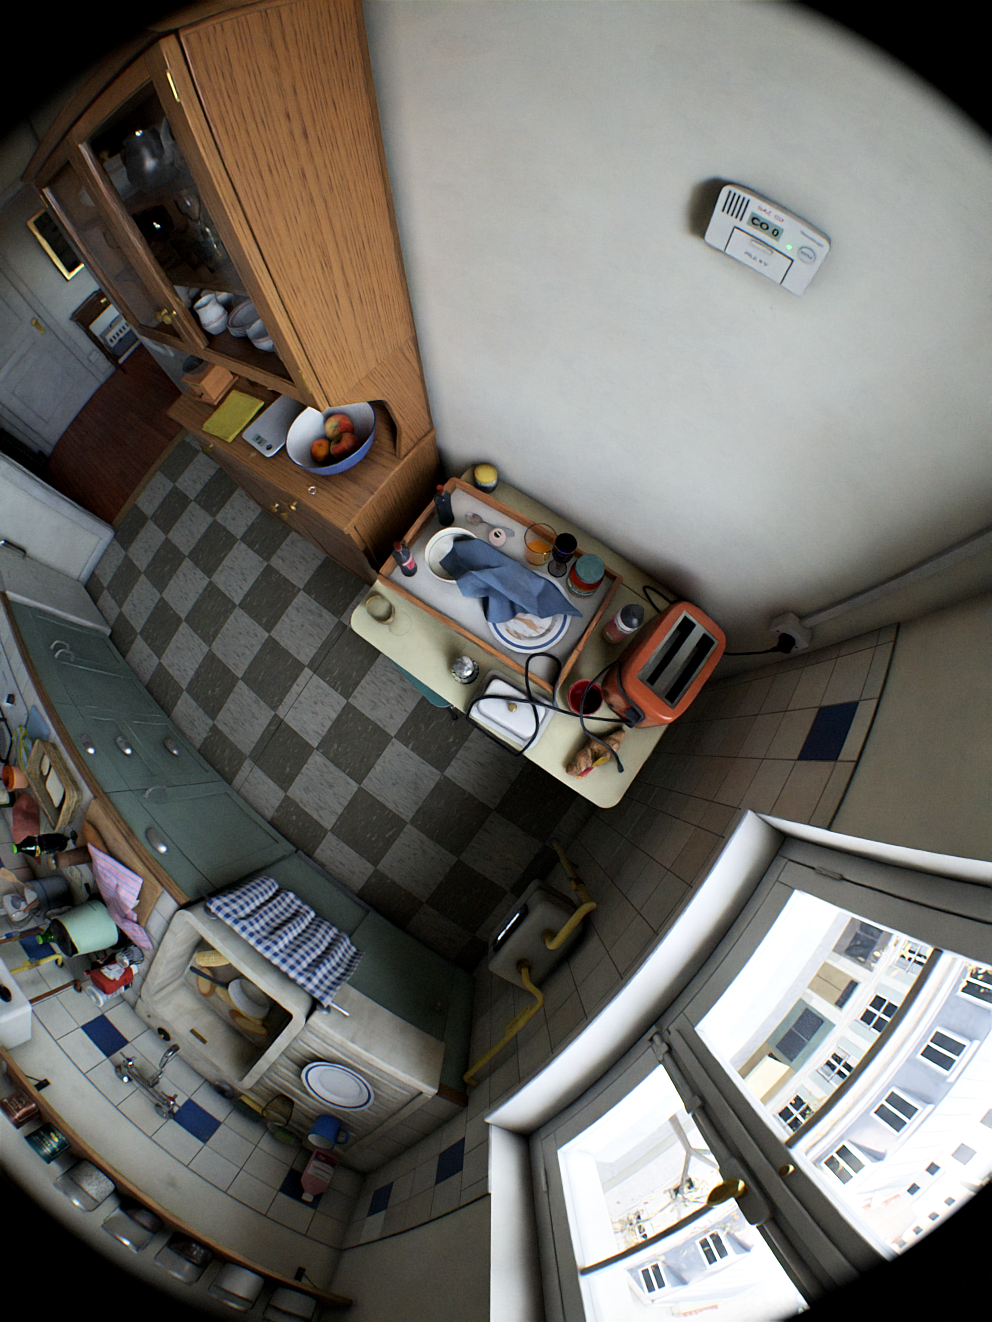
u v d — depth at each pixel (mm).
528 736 962
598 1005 698
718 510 709
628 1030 634
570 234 386
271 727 1748
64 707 997
